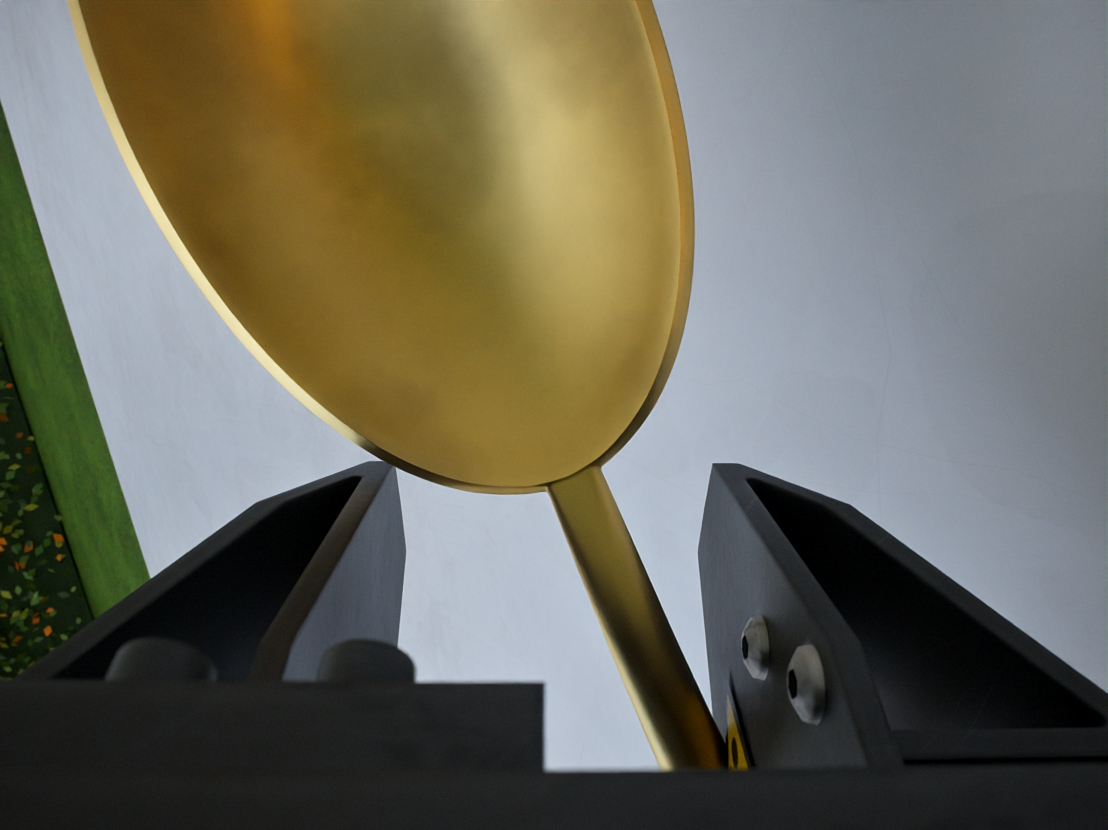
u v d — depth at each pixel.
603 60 0.083
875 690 0.053
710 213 0.131
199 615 0.075
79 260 0.438
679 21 0.125
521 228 0.095
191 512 0.415
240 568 0.077
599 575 0.085
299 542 0.083
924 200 0.106
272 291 0.088
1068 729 0.062
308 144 0.092
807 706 0.057
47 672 0.064
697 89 0.127
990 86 0.097
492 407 0.092
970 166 0.101
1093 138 0.091
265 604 0.082
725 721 0.085
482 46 0.091
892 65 0.104
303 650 0.057
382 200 0.095
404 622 0.262
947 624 0.073
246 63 0.089
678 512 0.156
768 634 0.070
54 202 0.443
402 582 0.098
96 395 0.501
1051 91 0.092
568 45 0.085
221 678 0.080
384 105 0.093
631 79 0.081
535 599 0.202
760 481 0.088
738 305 0.133
